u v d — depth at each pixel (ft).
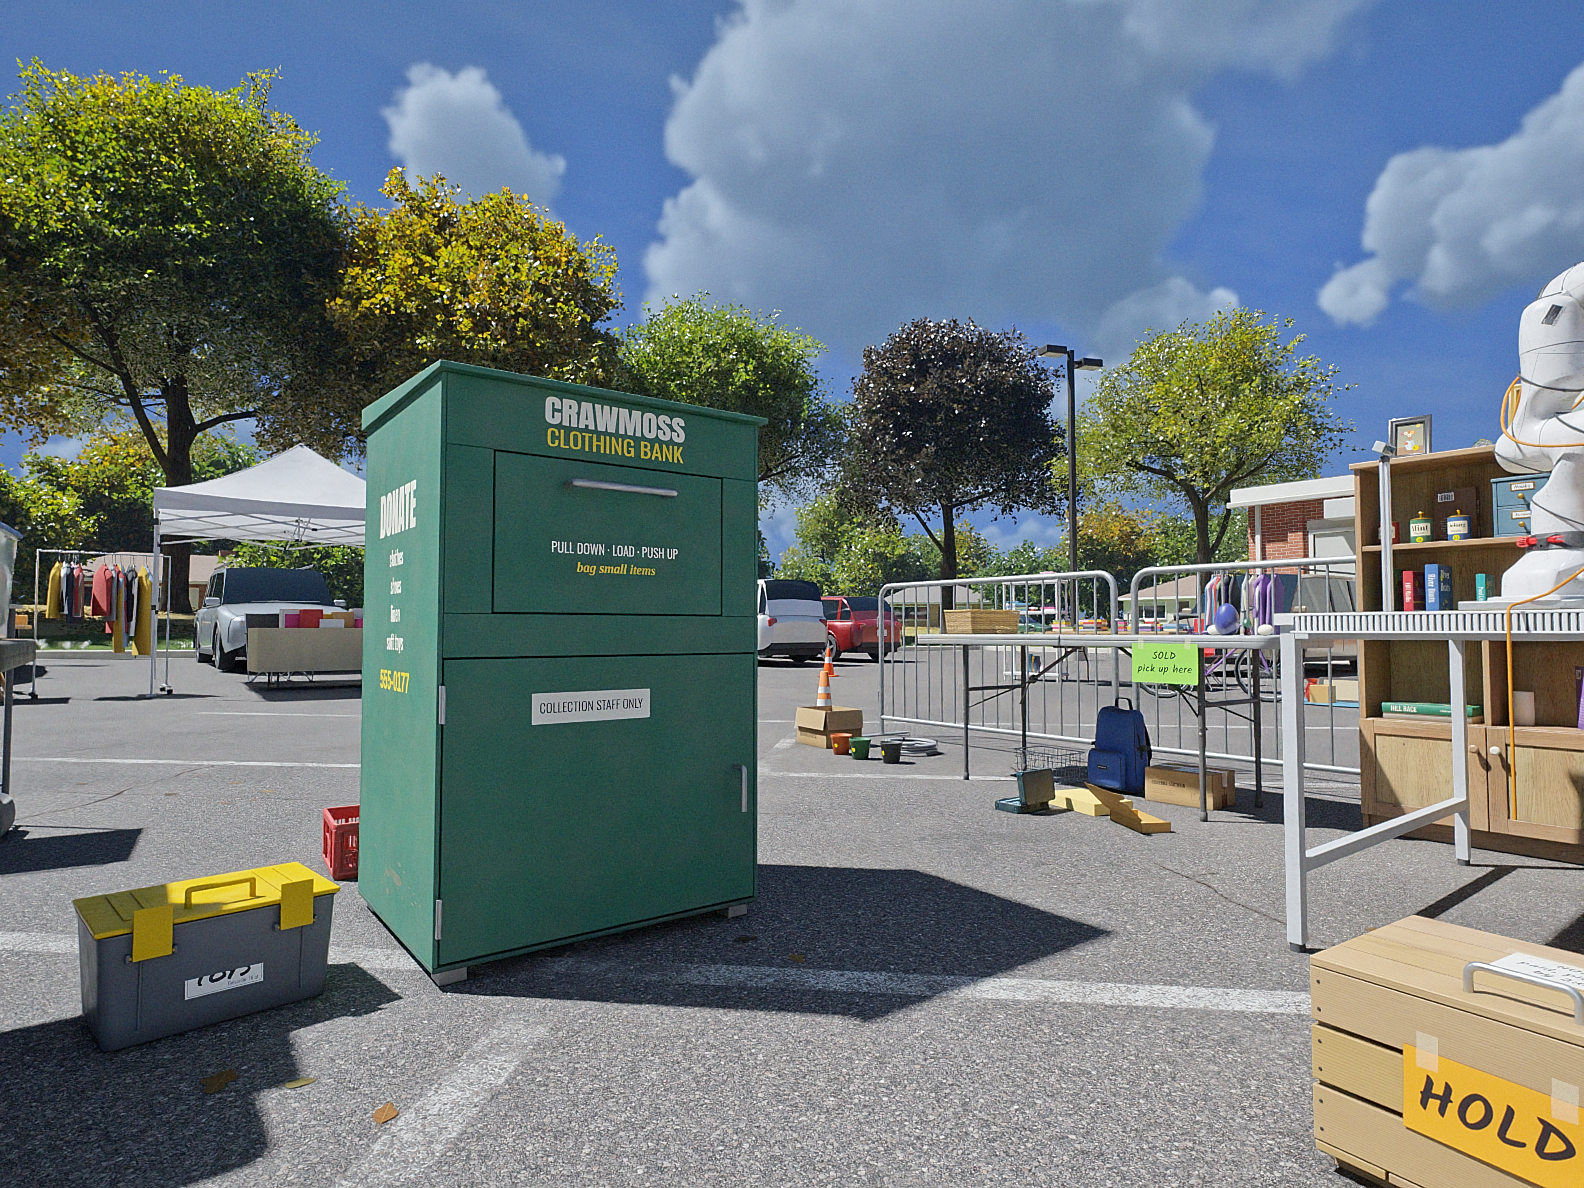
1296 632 6.713
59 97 83.711
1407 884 8.604
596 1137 4.303
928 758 17.108
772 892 8.337
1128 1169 4.048
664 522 7.254
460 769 6.197
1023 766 15.572
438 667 6.129
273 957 5.752
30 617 74.729
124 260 79.025
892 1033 5.416
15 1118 4.470
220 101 86.458
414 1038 5.348
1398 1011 3.781
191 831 10.867
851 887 8.500
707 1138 4.295
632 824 6.990
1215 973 6.366
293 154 97.065
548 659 6.614
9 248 80.089
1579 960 4.029
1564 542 5.803
